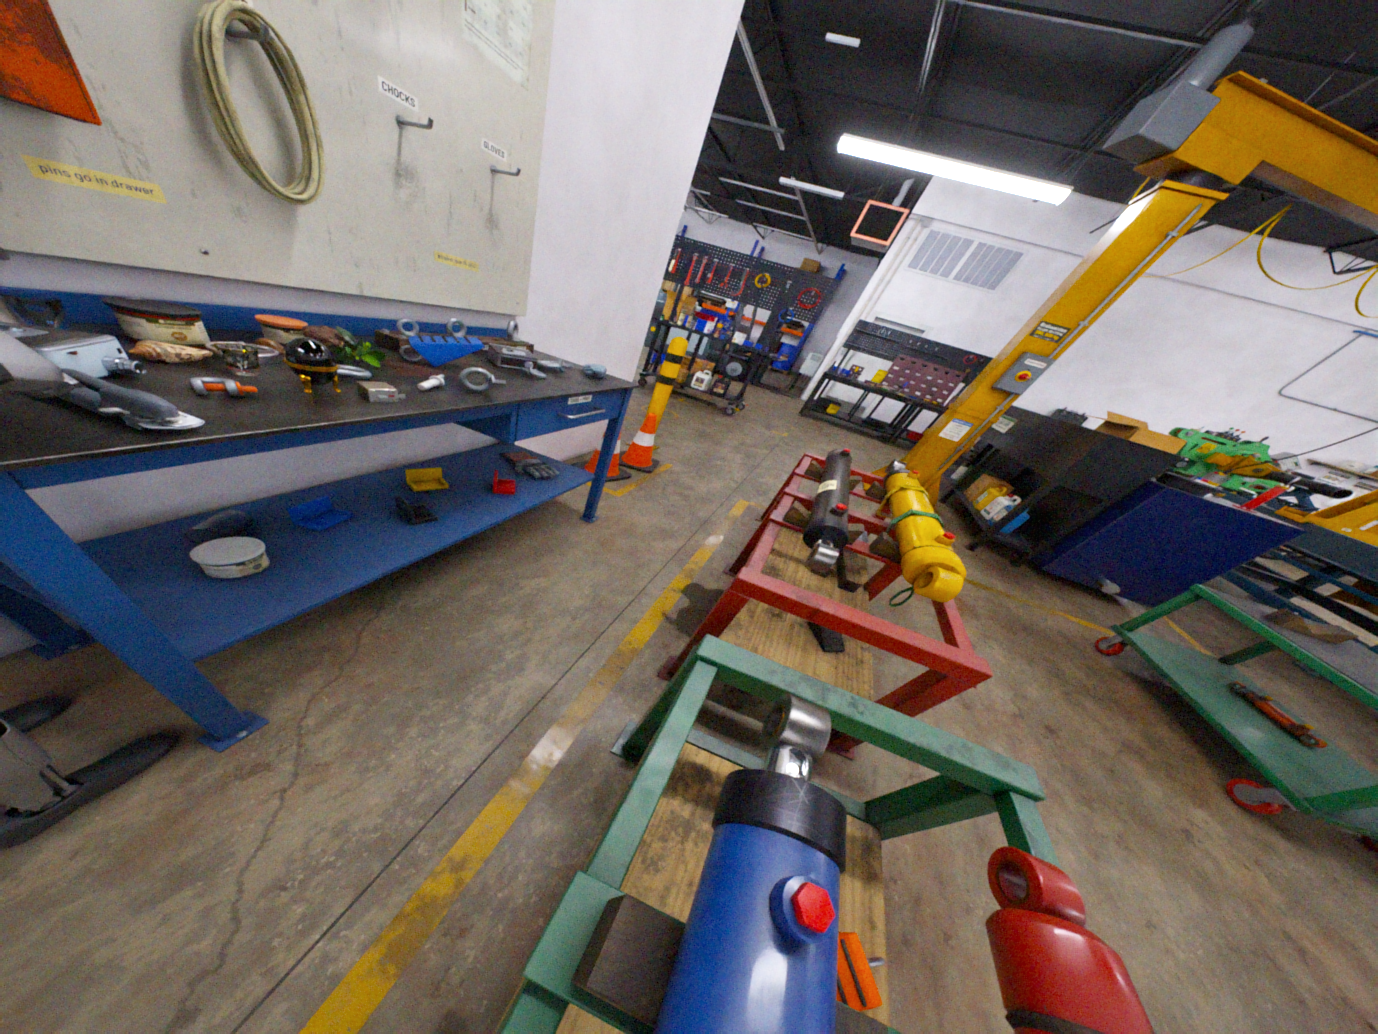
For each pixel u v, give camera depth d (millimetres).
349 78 750
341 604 1141
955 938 835
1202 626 2821
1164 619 2742
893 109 4189
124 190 616
